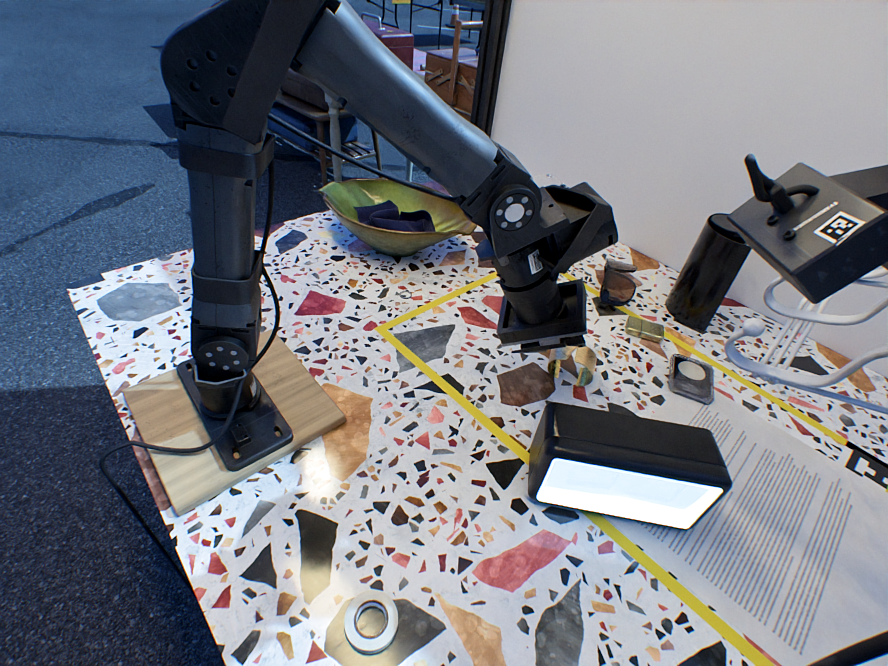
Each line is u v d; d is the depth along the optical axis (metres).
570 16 0.866
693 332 0.754
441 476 0.517
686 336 0.744
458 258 0.869
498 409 0.597
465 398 0.607
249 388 0.527
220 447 0.497
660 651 0.402
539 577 0.442
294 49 0.292
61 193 2.418
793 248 0.234
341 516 0.473
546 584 0.438
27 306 1.734
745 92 0.706
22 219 2.196
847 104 0.623
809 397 0.660
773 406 0.640
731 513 0.509
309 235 0.890
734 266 0.673
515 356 0.676
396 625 0.394
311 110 2.383
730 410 0.627
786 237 0.238
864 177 0.235
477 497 0.501
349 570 0.433
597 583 0.442
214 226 0.377
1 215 2.208
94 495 1.204
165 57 0.283
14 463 1.252
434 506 0.489
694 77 0.750
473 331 0.712
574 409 0.477
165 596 1.040
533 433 0.573
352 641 0.383
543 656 0.393
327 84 0.324
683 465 0.432
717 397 0.644
